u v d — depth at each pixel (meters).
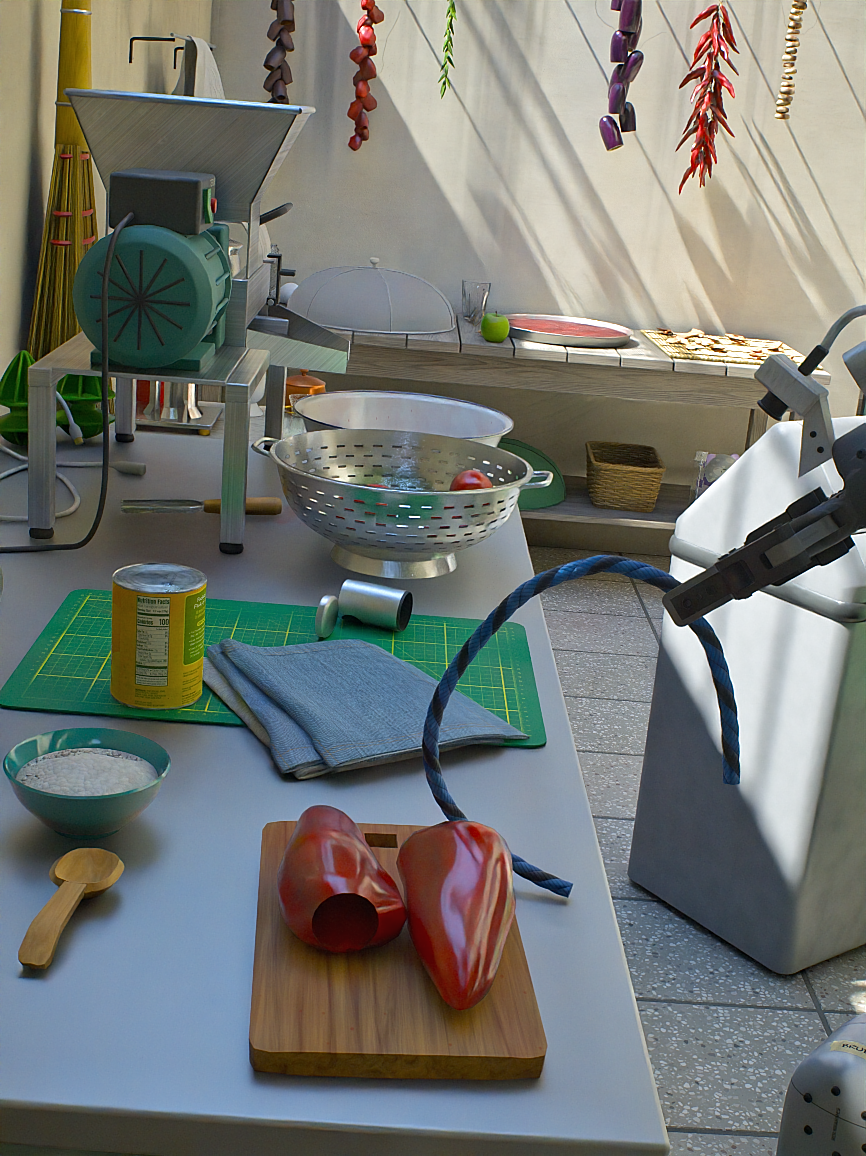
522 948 0.887
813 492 0.817
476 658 1.381
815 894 2.268
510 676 1.344
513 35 4.062
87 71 2.247
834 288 4.283
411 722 1.179
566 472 4.442
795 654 2.192
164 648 1.188
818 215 4.219
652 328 4.314
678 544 2.354
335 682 1.242
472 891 0.864
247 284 1.774
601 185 4.188
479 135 4.143
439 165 4.167
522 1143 0.746
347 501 1.522
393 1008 0.815
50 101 2.354
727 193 4.198
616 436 4.410
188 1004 0.829
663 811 2.460
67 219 2.265
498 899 0.865
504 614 0.912
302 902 0.852
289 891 0.869
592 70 4.092
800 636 2.180
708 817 2.377
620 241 4.237
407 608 1.447
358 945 0.862
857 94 4.118
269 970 0.840
